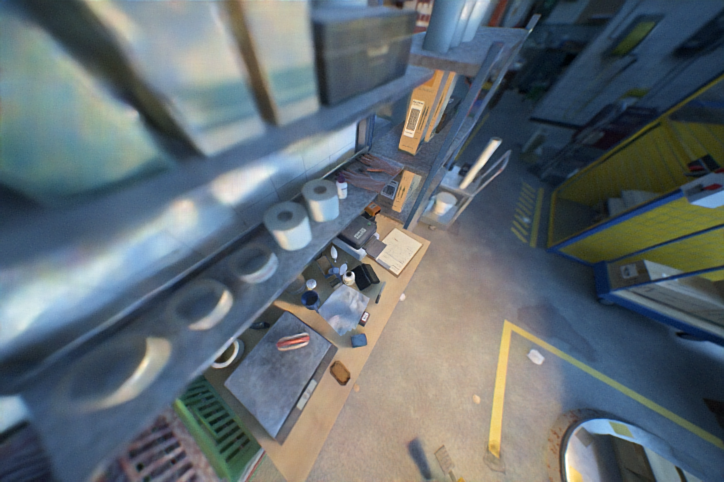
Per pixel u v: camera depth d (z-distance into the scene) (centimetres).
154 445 55.6
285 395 65.0
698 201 129.7
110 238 17.1
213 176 22.4
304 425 64.6
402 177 105.0
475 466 121.4
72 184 17.9
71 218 17.6
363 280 92.4
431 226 229.8
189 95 20.5
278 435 60.9
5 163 15.6
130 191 20.0
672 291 156.7
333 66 33.1
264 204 62.1
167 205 19.2
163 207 19.0
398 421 129.5
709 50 326.6
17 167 15.9
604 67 370.9
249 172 24.1
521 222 251.9
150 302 43.3
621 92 379.5
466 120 126.6
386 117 316.8
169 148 25.2
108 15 15.6
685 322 161.8
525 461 124.7
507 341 163.3
